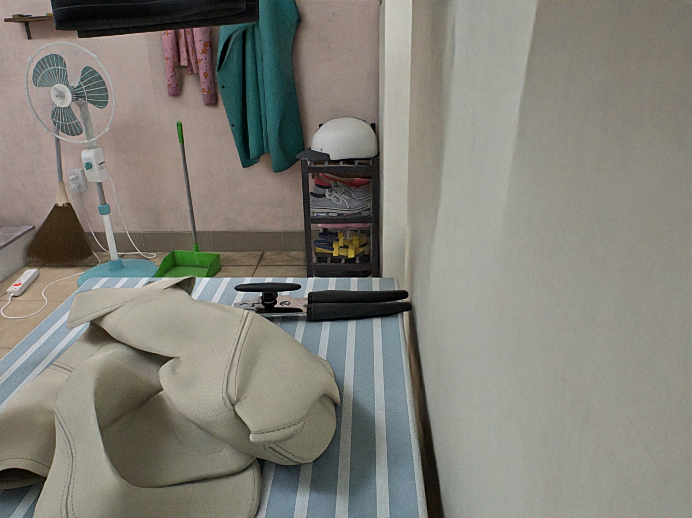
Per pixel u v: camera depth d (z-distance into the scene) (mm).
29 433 371
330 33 2443
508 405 209
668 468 95
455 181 337
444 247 387
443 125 388
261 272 2652
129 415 385
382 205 1986
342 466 393
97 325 549
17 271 2717
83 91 2166
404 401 461
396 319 594
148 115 2629
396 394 471
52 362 524
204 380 349
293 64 2506
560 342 153
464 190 306
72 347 534
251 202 2799
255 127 2494
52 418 392
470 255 288
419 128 567
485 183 251
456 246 334
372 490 371
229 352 365
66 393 340
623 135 114
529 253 182
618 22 115
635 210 109
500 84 220
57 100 2135
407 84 1660
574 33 140
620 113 115
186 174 2520
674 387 94
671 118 95
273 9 2281
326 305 589
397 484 376
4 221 2896
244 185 2762
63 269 2730
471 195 285
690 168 89
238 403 324
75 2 412
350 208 1974
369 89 2541
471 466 284
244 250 2906
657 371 100
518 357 196
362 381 489
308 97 2567
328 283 682
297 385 348
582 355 136
